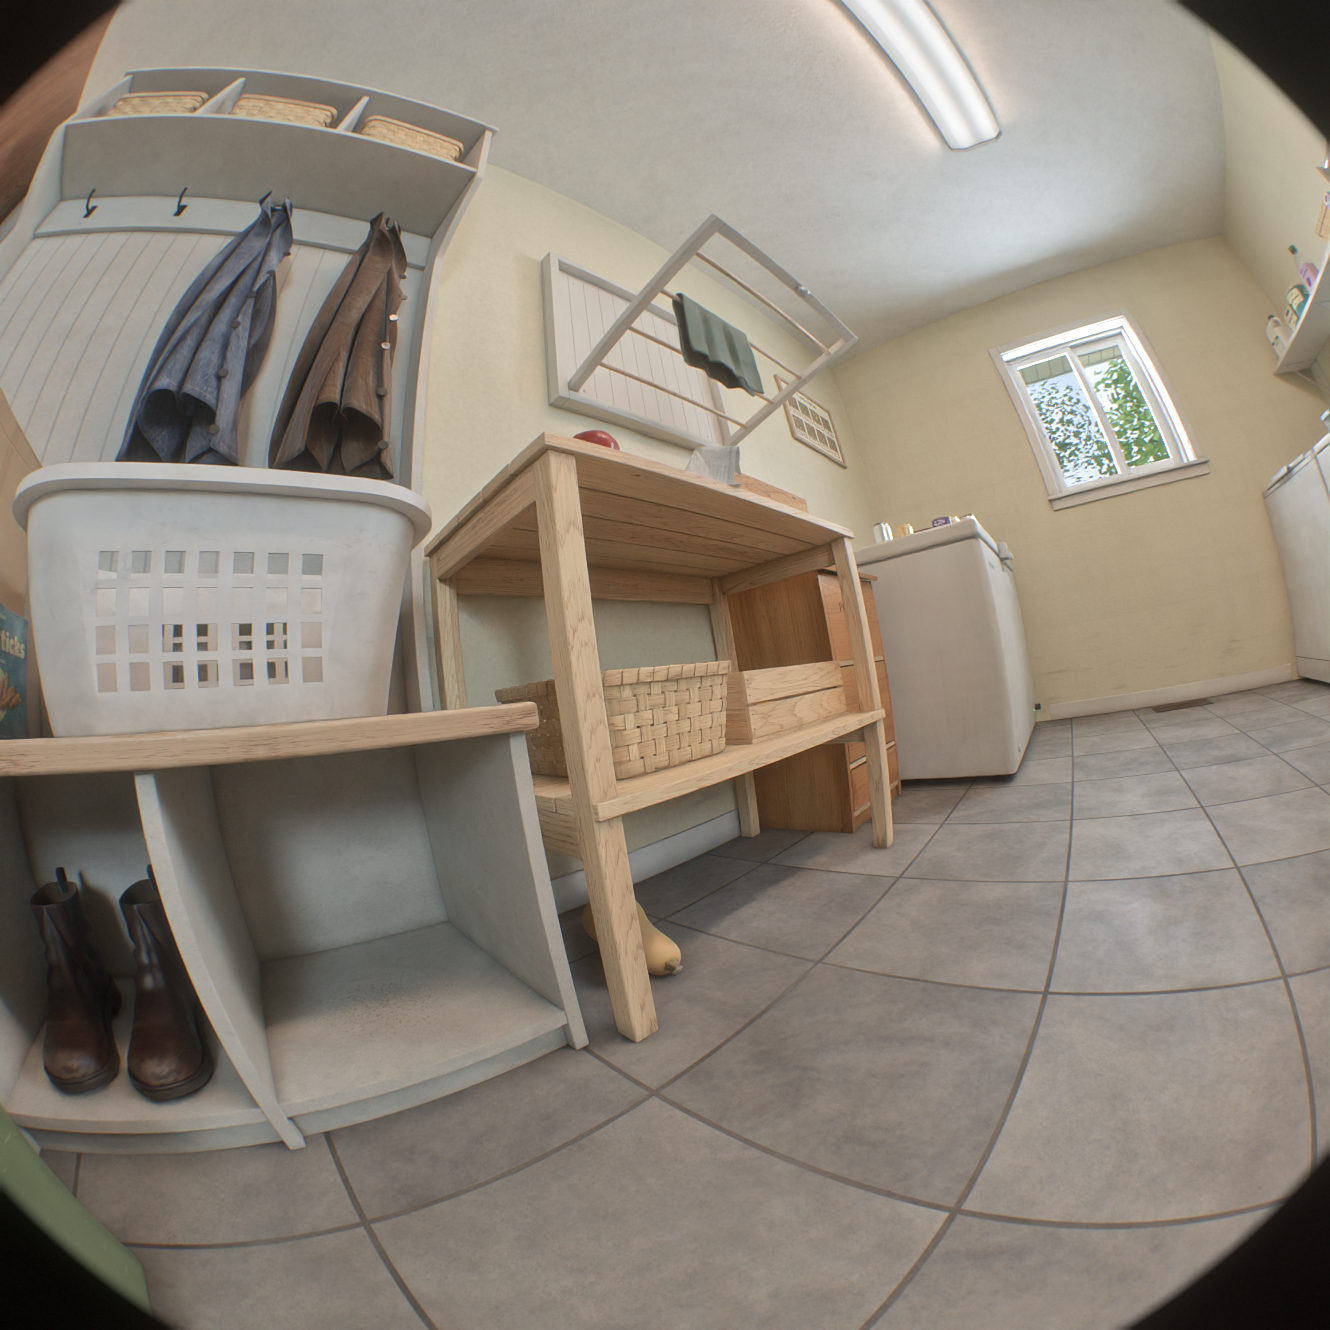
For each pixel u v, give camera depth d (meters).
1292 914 0.175
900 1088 0.301
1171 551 1.424
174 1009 0.260
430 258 0.851
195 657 0.313
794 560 1.175
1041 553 1.941
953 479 2.248
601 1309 0.092
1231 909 0.277
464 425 0.949
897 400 2.419
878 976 0.518
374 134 0.541
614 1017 0.526
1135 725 1.340
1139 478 1.493
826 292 1.989
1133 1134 0.105
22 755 0.159
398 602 0.497
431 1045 0.379
